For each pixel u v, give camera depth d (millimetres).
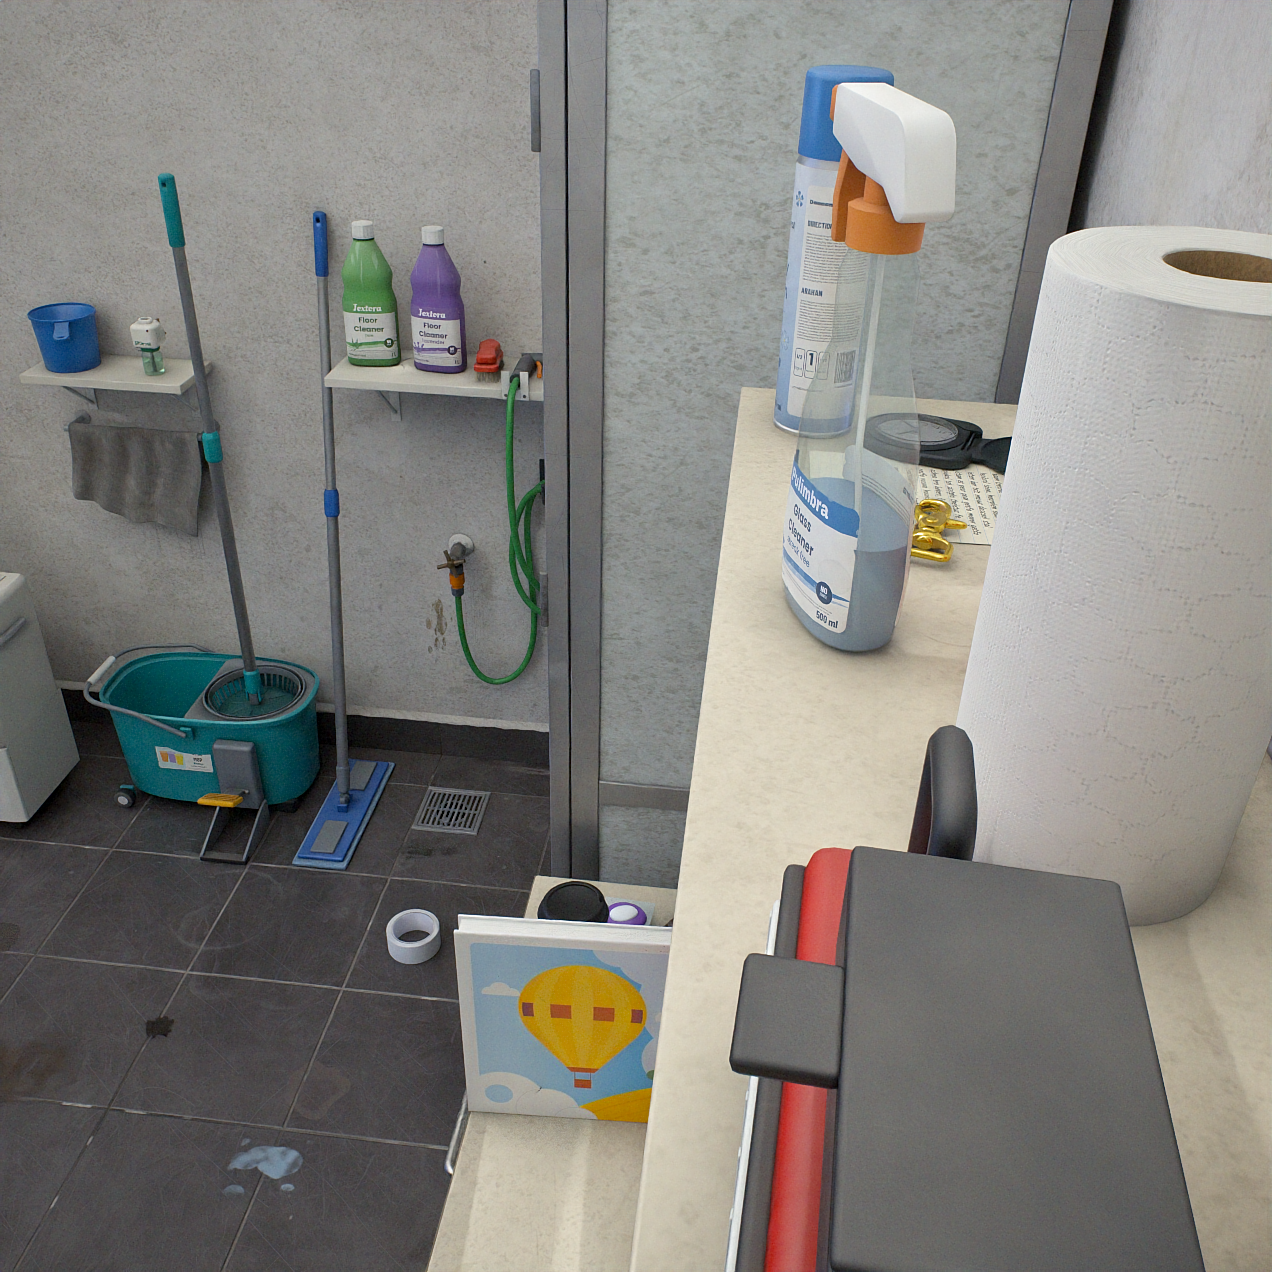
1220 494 357
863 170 522
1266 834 497
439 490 2489
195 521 2507
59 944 2301
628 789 1293
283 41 2073
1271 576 372
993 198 948
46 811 2628
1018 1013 229
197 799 2619
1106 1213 194
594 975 945
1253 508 359
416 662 2721
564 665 1221
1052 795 430
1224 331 336
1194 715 398
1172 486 361
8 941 2304
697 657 1201
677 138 951
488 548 2547
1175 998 420
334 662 2507
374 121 2125
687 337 1033
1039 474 394
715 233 986
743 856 476
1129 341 352
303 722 2579
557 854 1355
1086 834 430
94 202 2256
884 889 257
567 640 1206
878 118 503
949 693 579
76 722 2909
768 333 1024
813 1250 249
